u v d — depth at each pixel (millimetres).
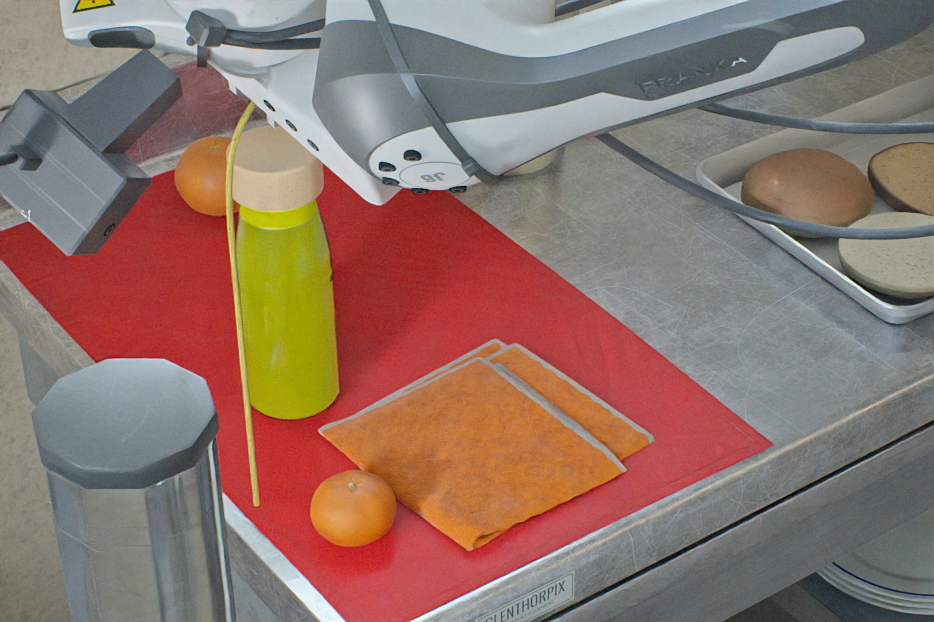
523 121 868
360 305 1568
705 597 1502
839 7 819
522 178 1704
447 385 1476
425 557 1348
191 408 299
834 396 1472
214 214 1655
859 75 1828
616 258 1612
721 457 1421
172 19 975
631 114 877
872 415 1464
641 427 1448
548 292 1576
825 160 1655
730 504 1414
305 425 1456
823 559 1567
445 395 1467
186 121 1735
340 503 1336
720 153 1682
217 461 303
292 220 1373
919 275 1555
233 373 1505
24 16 1631
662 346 1522
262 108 1103
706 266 1601
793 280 1584
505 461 1409
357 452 1420
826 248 1615
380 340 1533
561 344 1525
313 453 1432
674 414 1458
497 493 1383
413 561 1345
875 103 1748
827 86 1813
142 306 1572
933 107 1777
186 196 1647
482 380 1480
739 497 1416
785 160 1655
